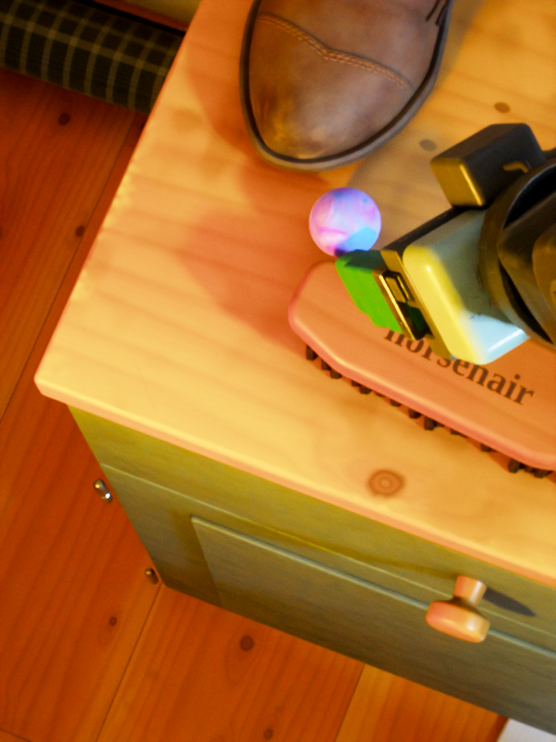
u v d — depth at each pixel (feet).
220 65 3.268
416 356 2.965
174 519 4.032
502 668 4.177
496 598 3.431
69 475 5.577
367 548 3.451
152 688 5.400
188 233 3.189
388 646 4.571
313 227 3.093
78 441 5.603
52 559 5.512
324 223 3.071
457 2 3.280
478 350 2.248
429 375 2.956
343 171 3.206
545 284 1.971
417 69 3.163
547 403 2.935
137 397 3.118
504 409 2.936
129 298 3.163
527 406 2.936
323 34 3.117
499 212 2.158
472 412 2.937
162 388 3.120
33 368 5.669
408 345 2.969
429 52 3.181
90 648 5.438
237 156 3.222
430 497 3.051
